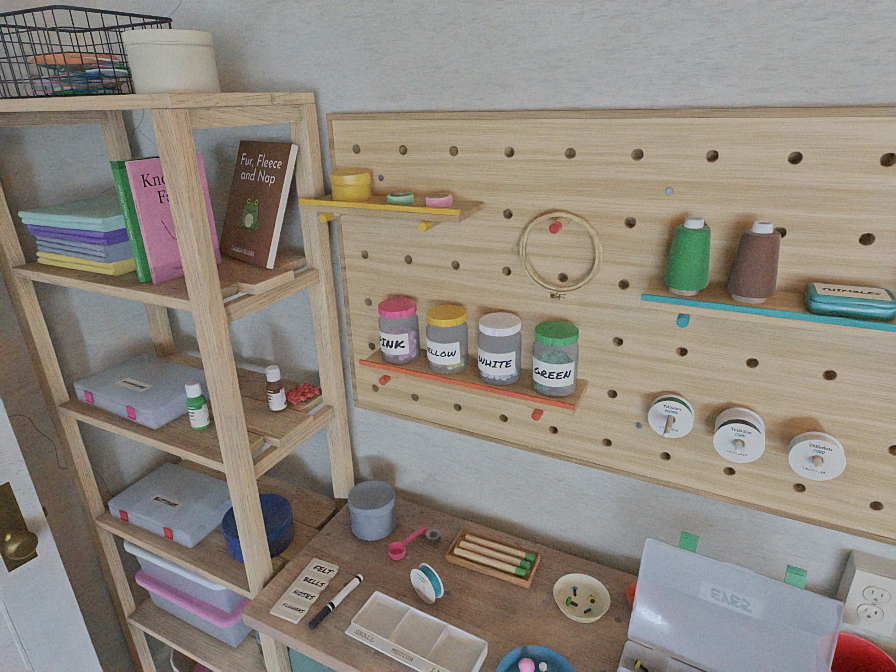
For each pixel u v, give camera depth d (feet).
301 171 3.528
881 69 2.336
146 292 3.156
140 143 4.506
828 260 2.554
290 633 3.331
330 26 3.395
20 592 3.800
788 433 2.902
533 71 2.960
